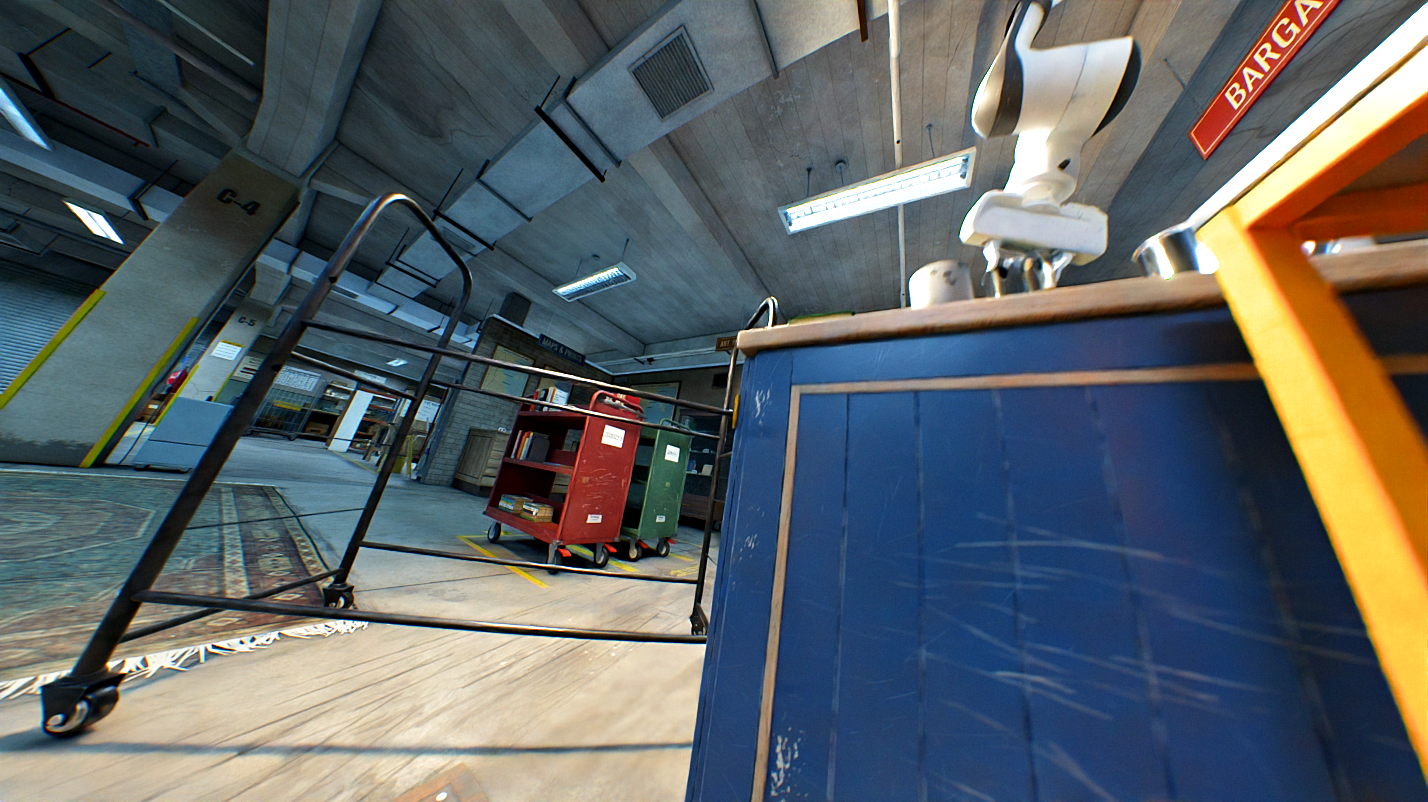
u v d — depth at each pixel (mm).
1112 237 2665
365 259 4749
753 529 384
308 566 1106
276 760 448
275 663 636
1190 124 1815
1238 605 192
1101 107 365
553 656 875
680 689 821
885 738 259
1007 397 304
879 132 2224
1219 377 231
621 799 497
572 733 617
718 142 2476
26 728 408
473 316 6361
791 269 3836
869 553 318
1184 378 241
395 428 5061
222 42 1710
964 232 481
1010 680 235
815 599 327
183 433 2071
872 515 330
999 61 398
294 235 3755
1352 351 148
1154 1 1341
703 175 2782
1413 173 155
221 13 1908
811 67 1918
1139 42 1452
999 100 402
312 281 4300
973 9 1552
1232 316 237
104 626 446
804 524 361
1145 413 249
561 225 3592
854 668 289
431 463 3954
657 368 6181
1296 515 192
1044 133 438
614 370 6848
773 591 348
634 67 1584
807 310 4629
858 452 359
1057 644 229
